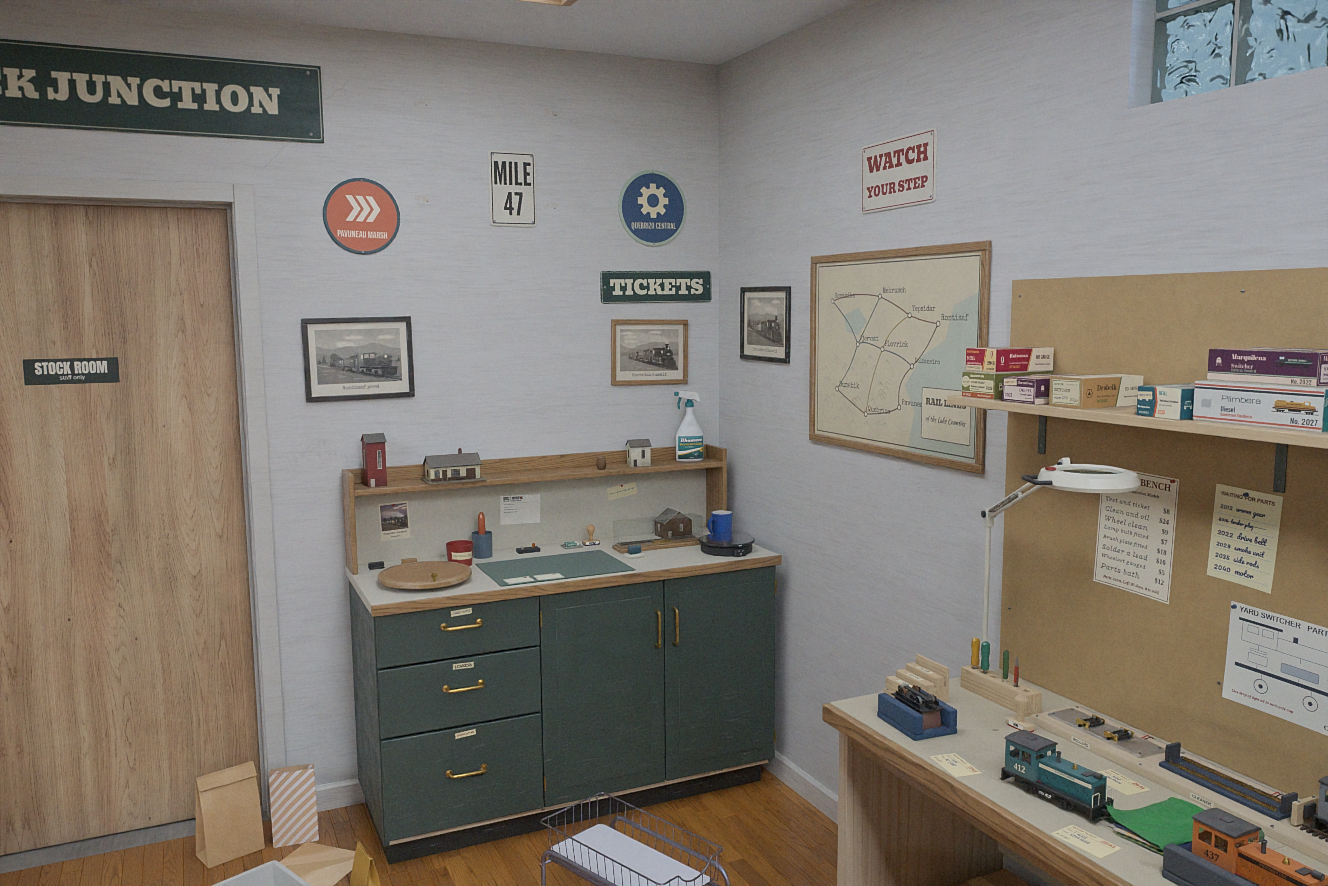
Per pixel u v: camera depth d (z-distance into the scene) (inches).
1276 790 78.93
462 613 124.81
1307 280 74.57
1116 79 89.84
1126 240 89.89
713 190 155.96
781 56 138.25
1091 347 92.62
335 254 134.37
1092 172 92.77
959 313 109.41
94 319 127.48
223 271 132.94
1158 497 87.12
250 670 139.76
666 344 155.31
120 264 128.00
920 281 114.85
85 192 121.66
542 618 129.23
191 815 138.66
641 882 101.25
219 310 133.25
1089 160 92.99
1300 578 76.38
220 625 137.53
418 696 123.69
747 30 135.02
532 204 144.31
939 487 114.33
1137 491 89.02
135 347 129.70
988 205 104.84
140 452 131.24
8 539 126.25
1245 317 79.07
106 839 134.09
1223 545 81.81
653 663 136.51
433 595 123.53
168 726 136.23
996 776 81.67
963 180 107.93
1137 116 88.12
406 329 138.73
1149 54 89.33
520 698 129.19
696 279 156.15
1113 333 90.35
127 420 130.23
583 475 145.27
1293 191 76.27
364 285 136.31
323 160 132.50
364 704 132.45
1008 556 103.66
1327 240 74.23
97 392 128.50
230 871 126.13
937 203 111.81
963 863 104.94
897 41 116.27
